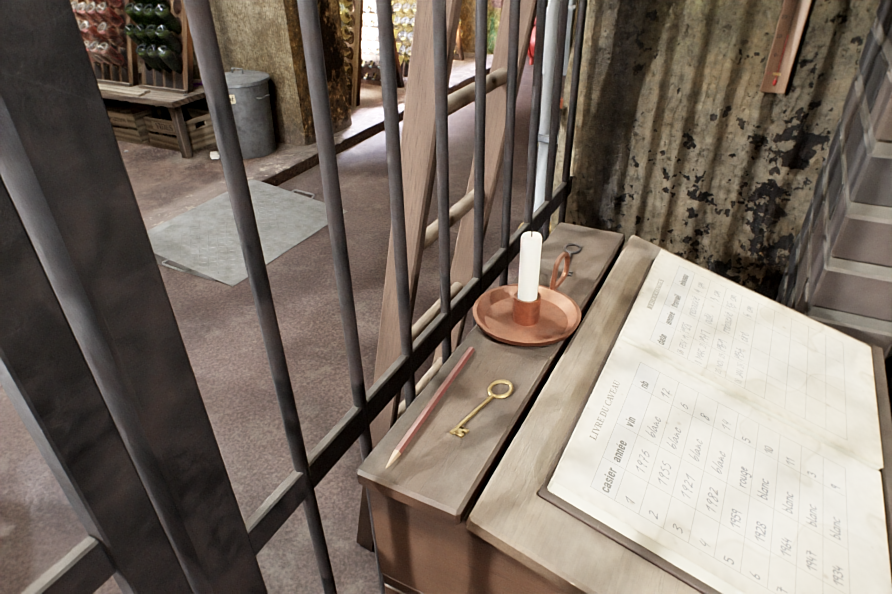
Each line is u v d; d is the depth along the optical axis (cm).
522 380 57.1
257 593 57.6
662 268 71.7
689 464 50.0
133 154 449.5
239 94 405.3
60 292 35.9
